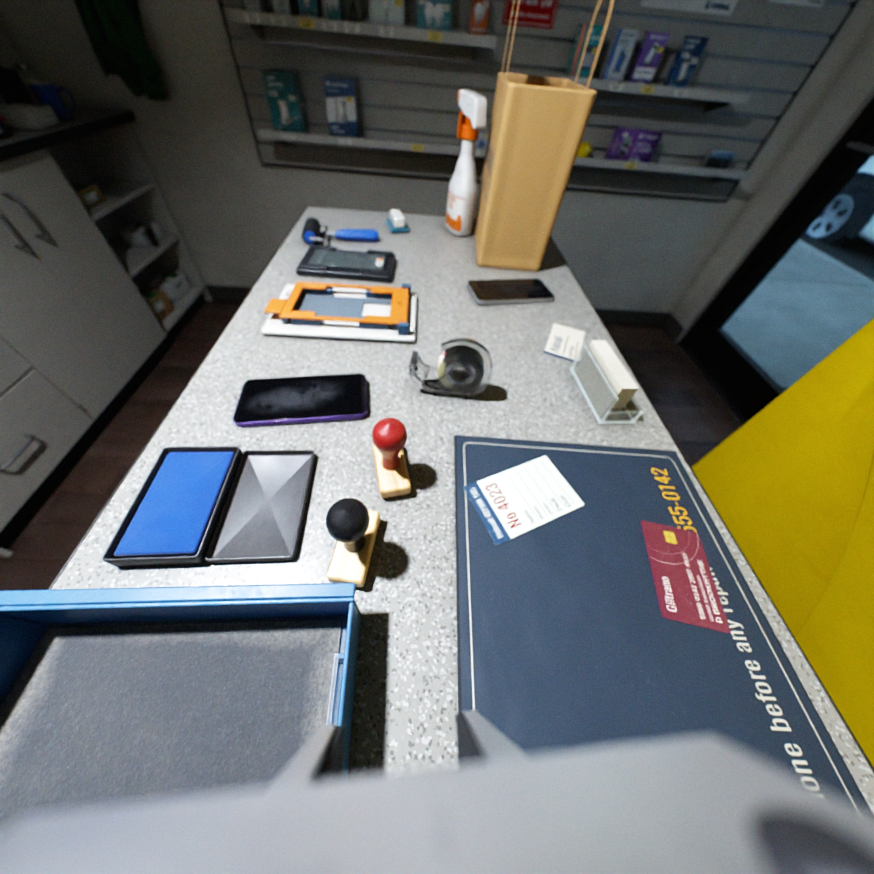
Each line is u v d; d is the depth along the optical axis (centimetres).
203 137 152.4
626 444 38.1
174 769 19.1
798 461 46.3
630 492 33.6
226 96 142.0
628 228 182.6
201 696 21.2
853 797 20.5
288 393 38.3
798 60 133.1
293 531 28.8
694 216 178.1
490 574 27.5
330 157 156.7
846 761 21.8
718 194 168.7
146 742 19.8
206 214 176.7
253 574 26.6
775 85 138.5
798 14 124.1
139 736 19.9
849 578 38.5
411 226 75.8
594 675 23.6
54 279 118.4
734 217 178.5
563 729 21.6
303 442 35.2
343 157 156.7
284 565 27.2
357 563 26.1
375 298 52.9
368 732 21.1
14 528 114.0
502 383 43.4
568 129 48.8
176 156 157.7
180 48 131.4
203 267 198.6
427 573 27.6
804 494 45.2
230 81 138.5
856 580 37.9
